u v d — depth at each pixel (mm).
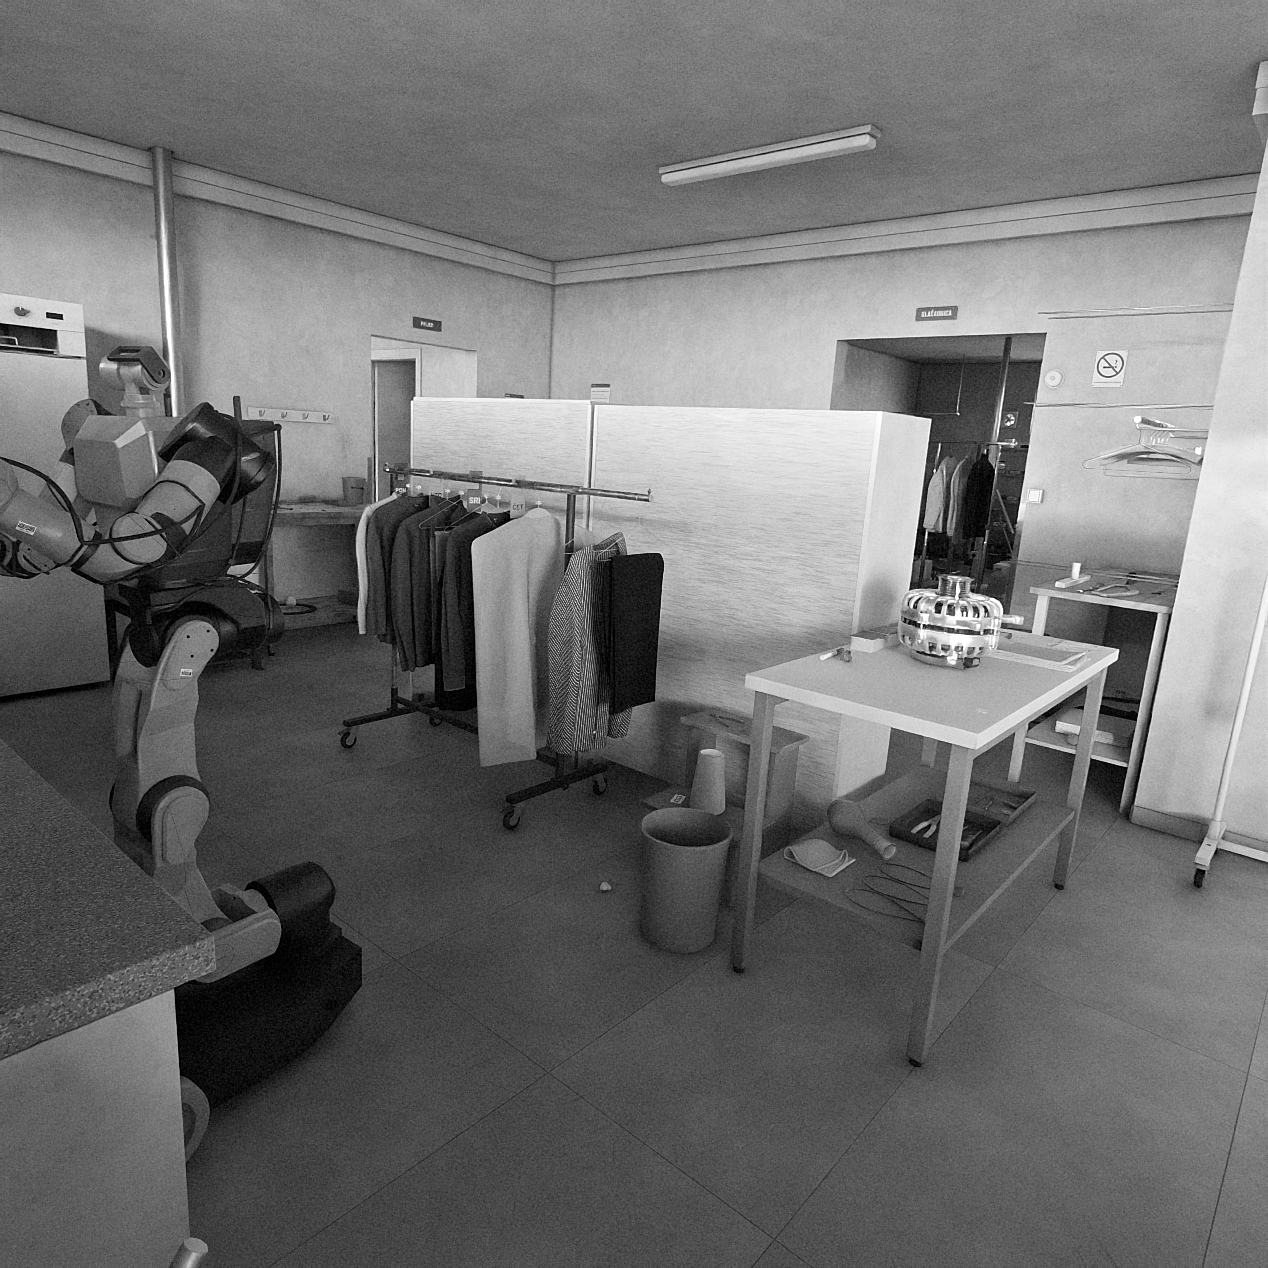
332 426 5944
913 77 3261
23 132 4327
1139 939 2654
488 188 5068
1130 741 3869
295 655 5318
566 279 7017
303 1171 1651
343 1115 1791
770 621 2992
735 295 6064
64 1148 772
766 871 2314
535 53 3251
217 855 2826
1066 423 4779
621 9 2882
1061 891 2926
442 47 3247
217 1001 1863
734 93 3506
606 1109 1850
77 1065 767
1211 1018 2287
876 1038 2128
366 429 6144
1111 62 3046
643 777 3705
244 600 1771
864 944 2536
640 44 3126
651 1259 1515
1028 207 4707
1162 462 3863
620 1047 2042
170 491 1382
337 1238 1519
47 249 4545
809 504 2835
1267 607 2907
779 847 2863
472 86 3595
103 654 4439
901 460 2795
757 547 2989
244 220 5260
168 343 4900
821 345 5683
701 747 2994
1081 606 4847
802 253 5625
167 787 1702
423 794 3397
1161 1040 2185
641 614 2925
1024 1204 1675
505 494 3818
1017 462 12106
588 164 4518
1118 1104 1955
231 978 1942
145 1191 839
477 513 3650
